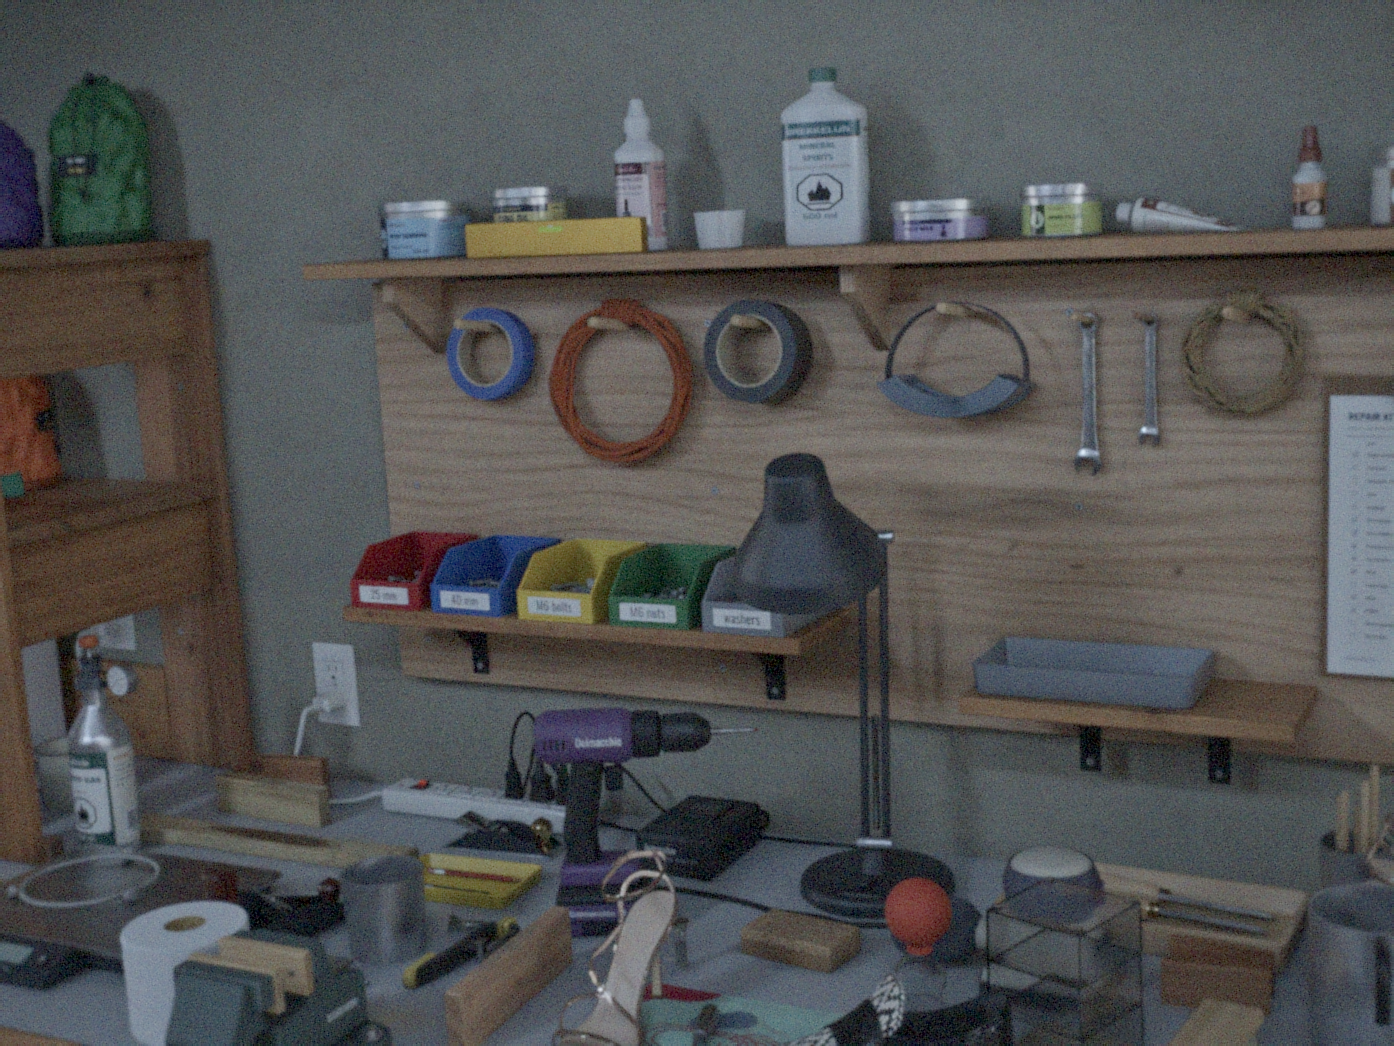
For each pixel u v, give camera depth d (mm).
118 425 2644
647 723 1946
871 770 2198
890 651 2116
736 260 1968
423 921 1959
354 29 2340
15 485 2329
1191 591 1946
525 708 2410
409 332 2339
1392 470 1826
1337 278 1823
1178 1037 1602
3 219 2427
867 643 2127
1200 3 1872
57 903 2027
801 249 1933
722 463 2170
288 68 2397
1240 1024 1620
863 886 2008
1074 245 1801
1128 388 1937
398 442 2377
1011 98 1977
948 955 1816
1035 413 1987
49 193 2624
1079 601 2003
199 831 2320
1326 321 1835
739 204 2143
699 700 2243
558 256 2068
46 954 1931
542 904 2077
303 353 2470
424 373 2340
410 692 2492
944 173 2025
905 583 2092
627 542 2235
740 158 2132
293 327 2470
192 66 2468
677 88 2152
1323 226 1765
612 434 2231
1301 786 1969
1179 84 1896
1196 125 1896
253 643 2603
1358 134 1827
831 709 2164
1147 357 1913
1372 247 1679
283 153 2426
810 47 2069
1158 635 1970
